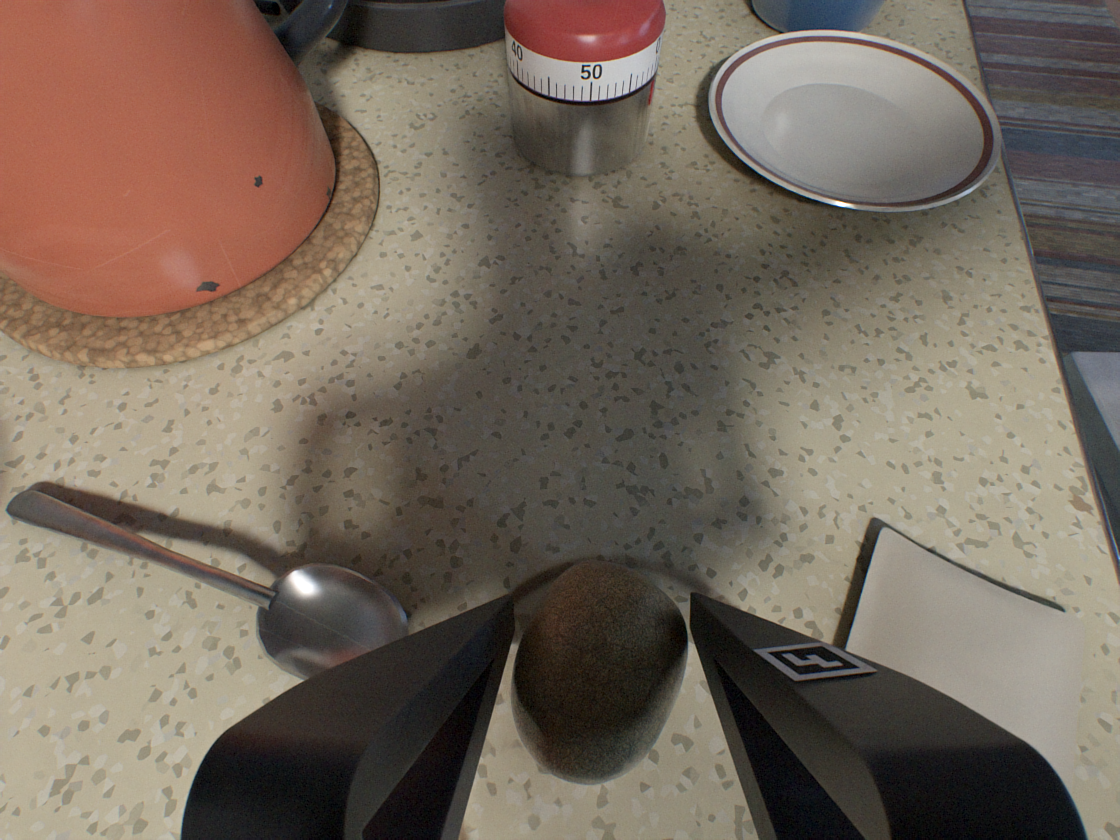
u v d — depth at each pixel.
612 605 0.121
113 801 0.144
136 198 0.171
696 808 0.143
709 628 0.120
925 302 0.220
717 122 0.248
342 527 0.178
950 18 0.315
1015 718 0.146
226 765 0.066
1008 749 0.062
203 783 0.065
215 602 0.167
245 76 0.181
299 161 0.206
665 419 0.196
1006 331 0.214
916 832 0.058
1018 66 1.806
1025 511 0.180
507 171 0.255
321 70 0.292
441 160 0.259
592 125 0.229
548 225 0.239
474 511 0.180
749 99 0.268
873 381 0.203
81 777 0.146
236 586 0.156
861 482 0.185
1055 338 0.211
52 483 0.184
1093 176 1.563
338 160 0.250
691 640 0.162
